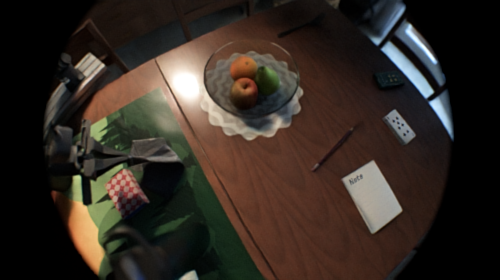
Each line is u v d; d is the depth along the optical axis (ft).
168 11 4.435
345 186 1.375
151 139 1.476
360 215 1.307
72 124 1.578
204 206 1.338
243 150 1.486
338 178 1.405
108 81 4.785
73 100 1.542
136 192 1.285
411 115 1.593
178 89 1.687
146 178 1.387
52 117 1.462
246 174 1.420
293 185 1.391
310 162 1.450
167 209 1.329
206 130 1.546
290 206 1.339
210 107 1.614
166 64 1.792
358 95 1.661
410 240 1.220
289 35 1.916
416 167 1.422
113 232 0.558
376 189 1.345
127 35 4.340
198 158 1.465
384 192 1.335
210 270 1.189
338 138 1.517
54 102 1.521
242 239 1.265
